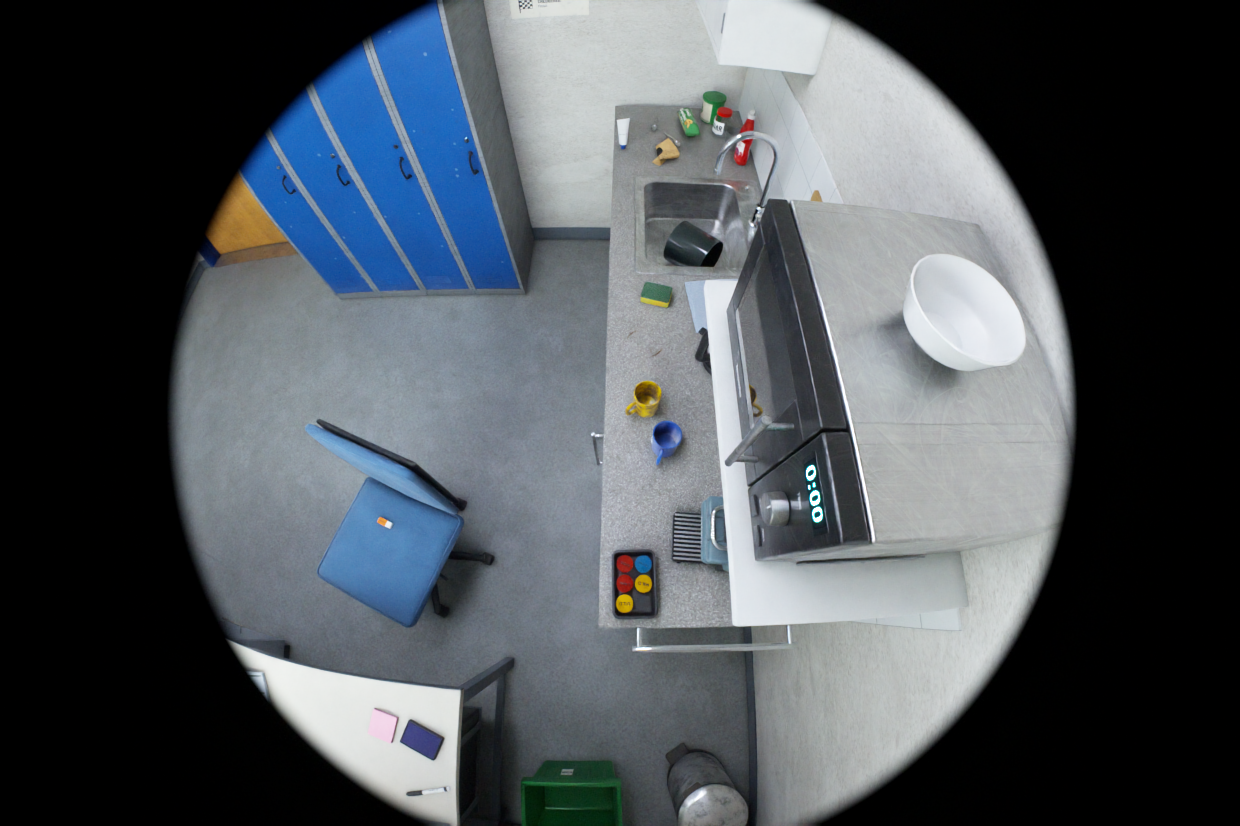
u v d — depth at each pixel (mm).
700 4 1201
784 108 1262
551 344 2305
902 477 364
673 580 959
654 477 1062
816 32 902
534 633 1700
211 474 1957
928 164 636
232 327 2377
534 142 2013
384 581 1347
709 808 1131
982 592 527
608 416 1133
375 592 1329
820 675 1017
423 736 928
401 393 2172
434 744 921
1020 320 367
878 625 791
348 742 912
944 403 397
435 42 1152
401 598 1327
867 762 735
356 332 2341
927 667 624
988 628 500
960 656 548
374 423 2097
